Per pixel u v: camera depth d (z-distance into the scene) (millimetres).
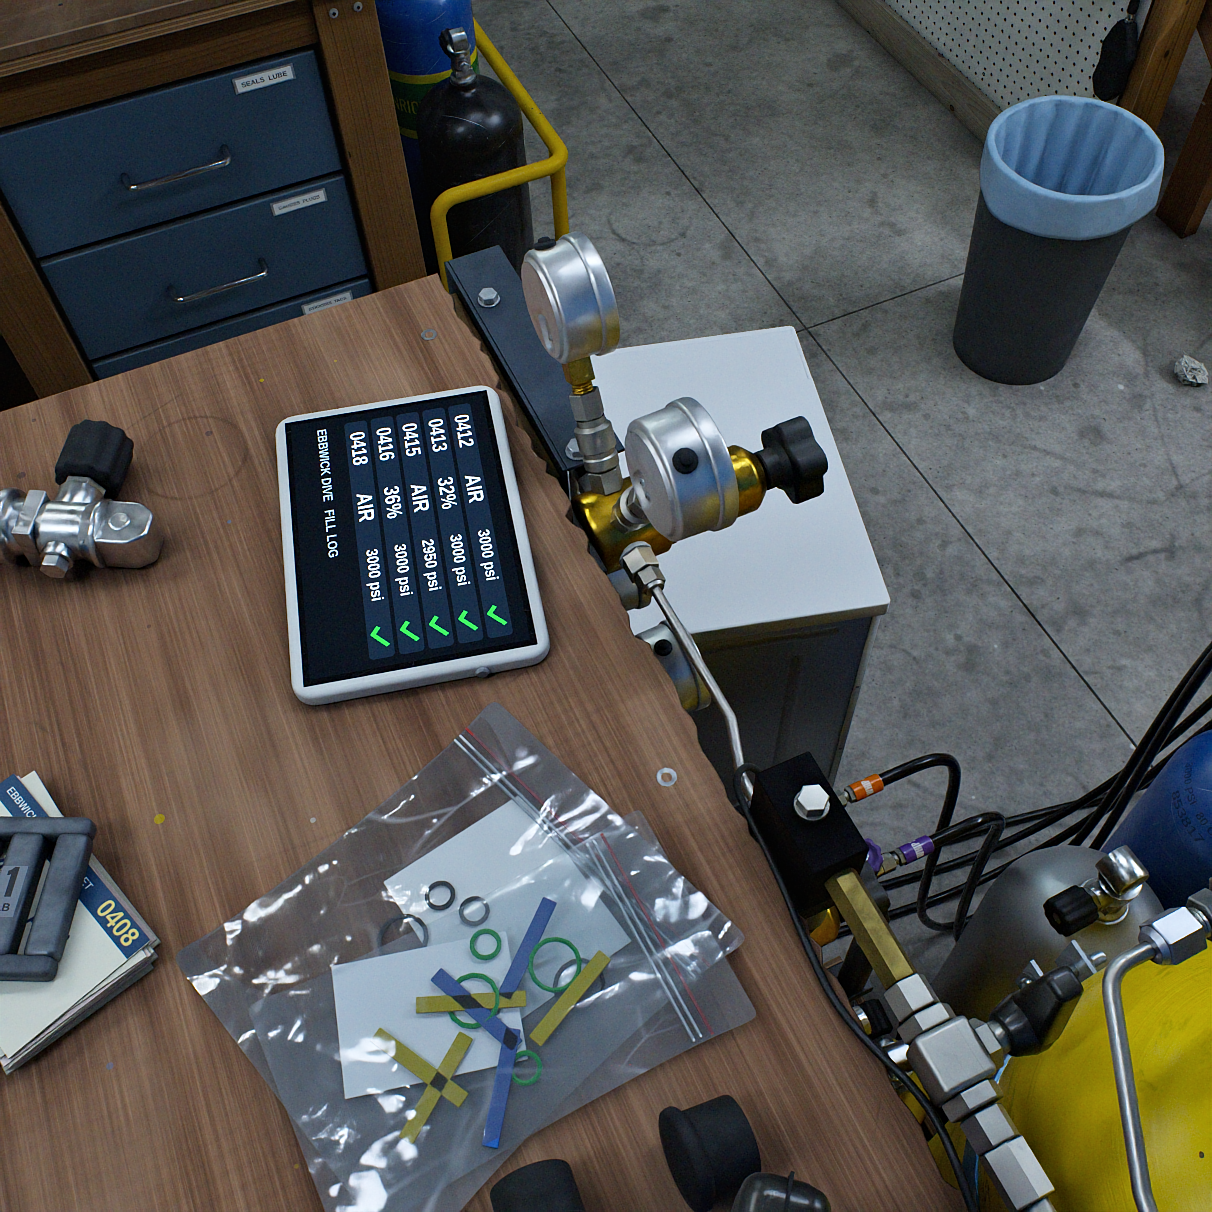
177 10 1618
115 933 556
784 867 582
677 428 580
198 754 624
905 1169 506
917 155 2791
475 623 649
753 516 1425
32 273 1847
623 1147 514
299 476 710
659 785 607
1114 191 2196
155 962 564
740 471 735
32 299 1879
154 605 677
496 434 725
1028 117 2166
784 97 2929
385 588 664
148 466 734
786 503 1435
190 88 1750
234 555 695
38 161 1738
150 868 590
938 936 1780
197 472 730
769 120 2880
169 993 556
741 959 557
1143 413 2335
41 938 544
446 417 733
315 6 1721
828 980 551
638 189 2751
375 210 2015
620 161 2809
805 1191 325
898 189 2726
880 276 2569
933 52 2860
